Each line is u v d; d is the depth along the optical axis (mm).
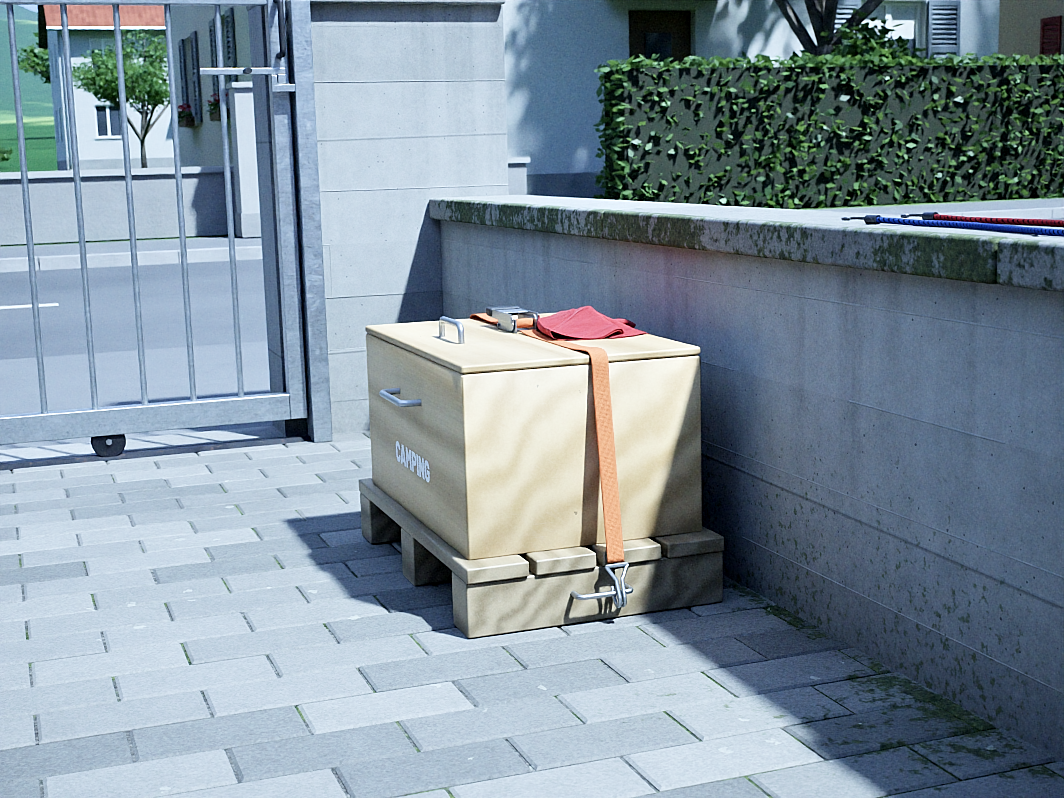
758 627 2022
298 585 2289
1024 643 1600
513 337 2259
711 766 1570
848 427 1898
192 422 3332
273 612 2147
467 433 1993
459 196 3546
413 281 3539
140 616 2147
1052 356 1519
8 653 1998
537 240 2917
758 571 2163
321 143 3413
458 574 2019
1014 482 1593
